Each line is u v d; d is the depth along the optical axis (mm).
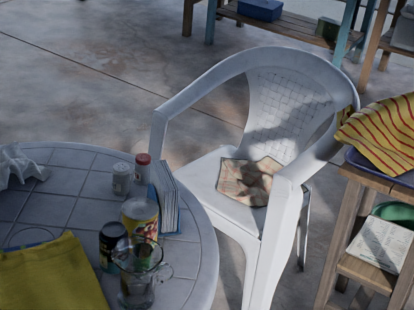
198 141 2921
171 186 1241
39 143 1546
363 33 3724
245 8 3783
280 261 1744
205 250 1263
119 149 2802
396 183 1473
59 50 3644
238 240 1796
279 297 2111
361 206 1933
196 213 1363
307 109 1933
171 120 3067
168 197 1234
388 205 2300
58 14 4118
